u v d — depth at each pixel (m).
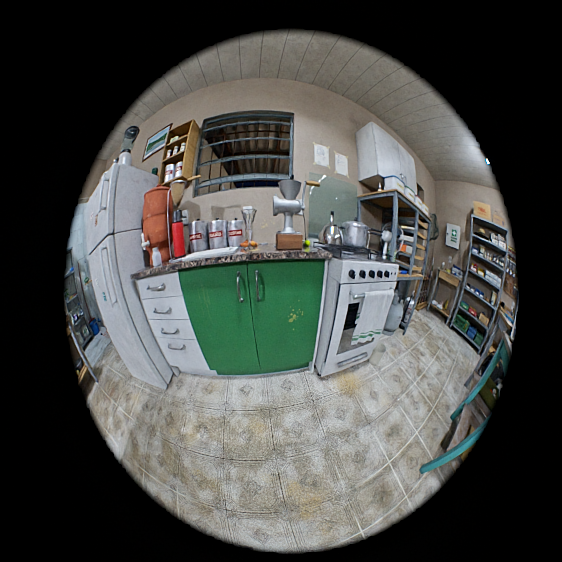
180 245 0.557
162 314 0.553
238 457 0.388
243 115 0.565
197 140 0.531
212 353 0.725
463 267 0.890
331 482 0.265
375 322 0.684
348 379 0.910
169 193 0.473
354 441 0.469
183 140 0.418
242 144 1.541
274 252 0.566
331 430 0.570
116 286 0.259
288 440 0.529
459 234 0.826
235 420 0.603
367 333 0.698
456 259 1.052
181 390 0.659
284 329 0.769
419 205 0.695
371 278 0.648
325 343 0.801
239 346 0.747
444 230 1.236
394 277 0.697
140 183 0.293
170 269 0.463
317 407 0.730
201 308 0.611
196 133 0.469
